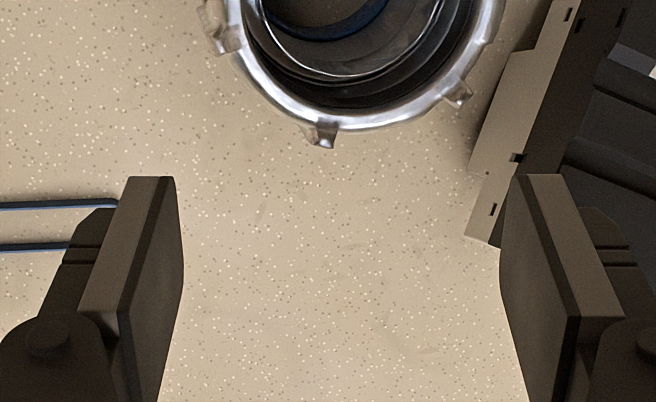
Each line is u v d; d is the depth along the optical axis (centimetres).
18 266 33.2
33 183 31.8
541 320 11.5
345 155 32.4
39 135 31.1
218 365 36.0
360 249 34.2
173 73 30.5
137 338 11.2
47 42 29.7
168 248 13.3
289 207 33.2
